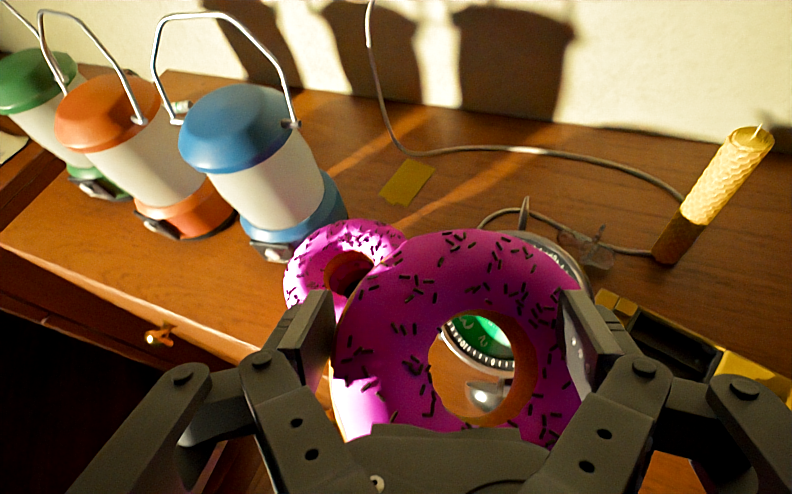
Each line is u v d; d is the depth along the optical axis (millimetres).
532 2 357
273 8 470
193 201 406
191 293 415
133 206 497
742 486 92
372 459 82
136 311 625
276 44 517
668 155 403
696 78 358
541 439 138
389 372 131
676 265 344
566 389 145
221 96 304
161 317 504
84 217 502
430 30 418
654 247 343
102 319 764
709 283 332
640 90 387
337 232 335
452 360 335
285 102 307
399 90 503
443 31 413
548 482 68
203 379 105
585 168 412
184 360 974
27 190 607
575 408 143
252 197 320
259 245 371
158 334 502
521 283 151
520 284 151
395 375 131
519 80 427
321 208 370
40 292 658
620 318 312
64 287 689
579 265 307
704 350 296
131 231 475
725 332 310
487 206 408
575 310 127
